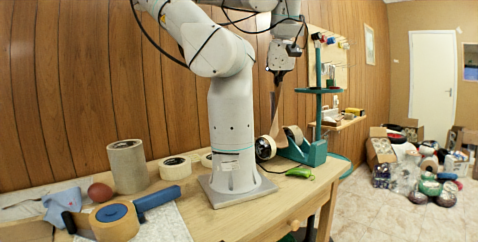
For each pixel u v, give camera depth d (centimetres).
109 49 67.5
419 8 253.4
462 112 226.8
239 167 53.3
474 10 170.3
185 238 37.7
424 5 244.0
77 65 60.8
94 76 65.5
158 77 81.7
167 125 86.9
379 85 279.0
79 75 61.8
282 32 61.5
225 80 52.4
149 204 45.1
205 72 43.0
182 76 88.4
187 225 42.6
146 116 80.6
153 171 72.4
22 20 43.4
